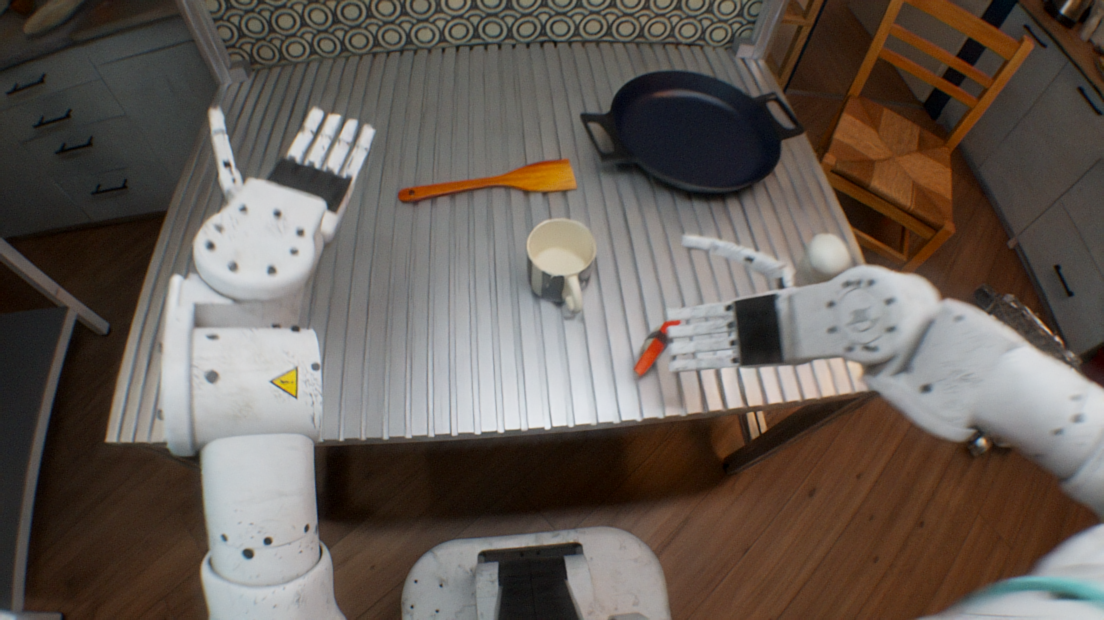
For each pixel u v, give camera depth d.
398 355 0.702
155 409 0.648
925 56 2.162
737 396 0.696
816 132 2.075
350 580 1.211
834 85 2.264
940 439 1.447
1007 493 1.360
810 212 0.860
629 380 0.701
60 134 1.201
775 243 0.822
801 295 0.433
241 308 0.302
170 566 1.173
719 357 0.571
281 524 0.284
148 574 1.154
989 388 0.316
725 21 1.020
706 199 0.868
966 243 1.845
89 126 1.209
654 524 1.319
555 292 0.720
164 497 1.260
